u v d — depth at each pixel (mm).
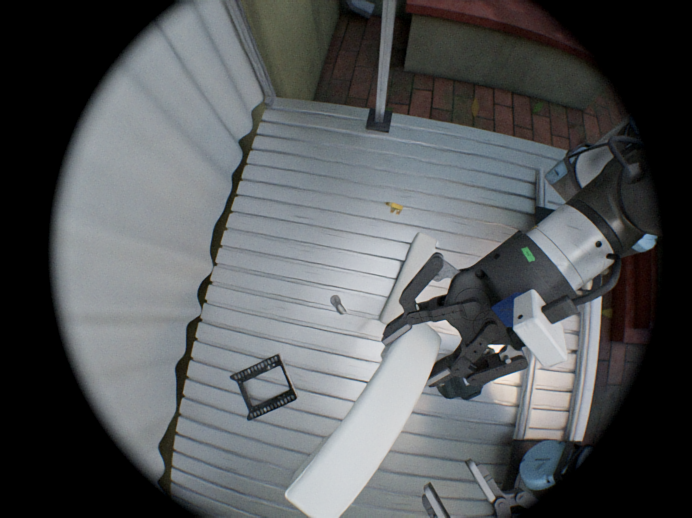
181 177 471
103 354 347
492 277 213
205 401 540
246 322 576
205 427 528
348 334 579
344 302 581
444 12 1126
